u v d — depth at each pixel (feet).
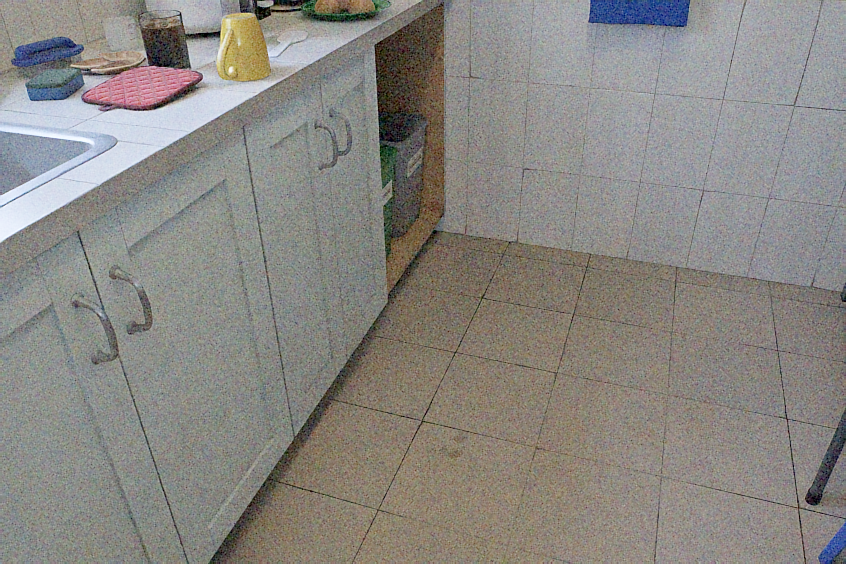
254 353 4.537
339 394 6.154
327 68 4.698
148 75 4.055
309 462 5.482
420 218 8.232
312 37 5.069
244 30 4.022
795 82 6.489
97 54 4.514
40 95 3.889
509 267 7.935
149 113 3.681
